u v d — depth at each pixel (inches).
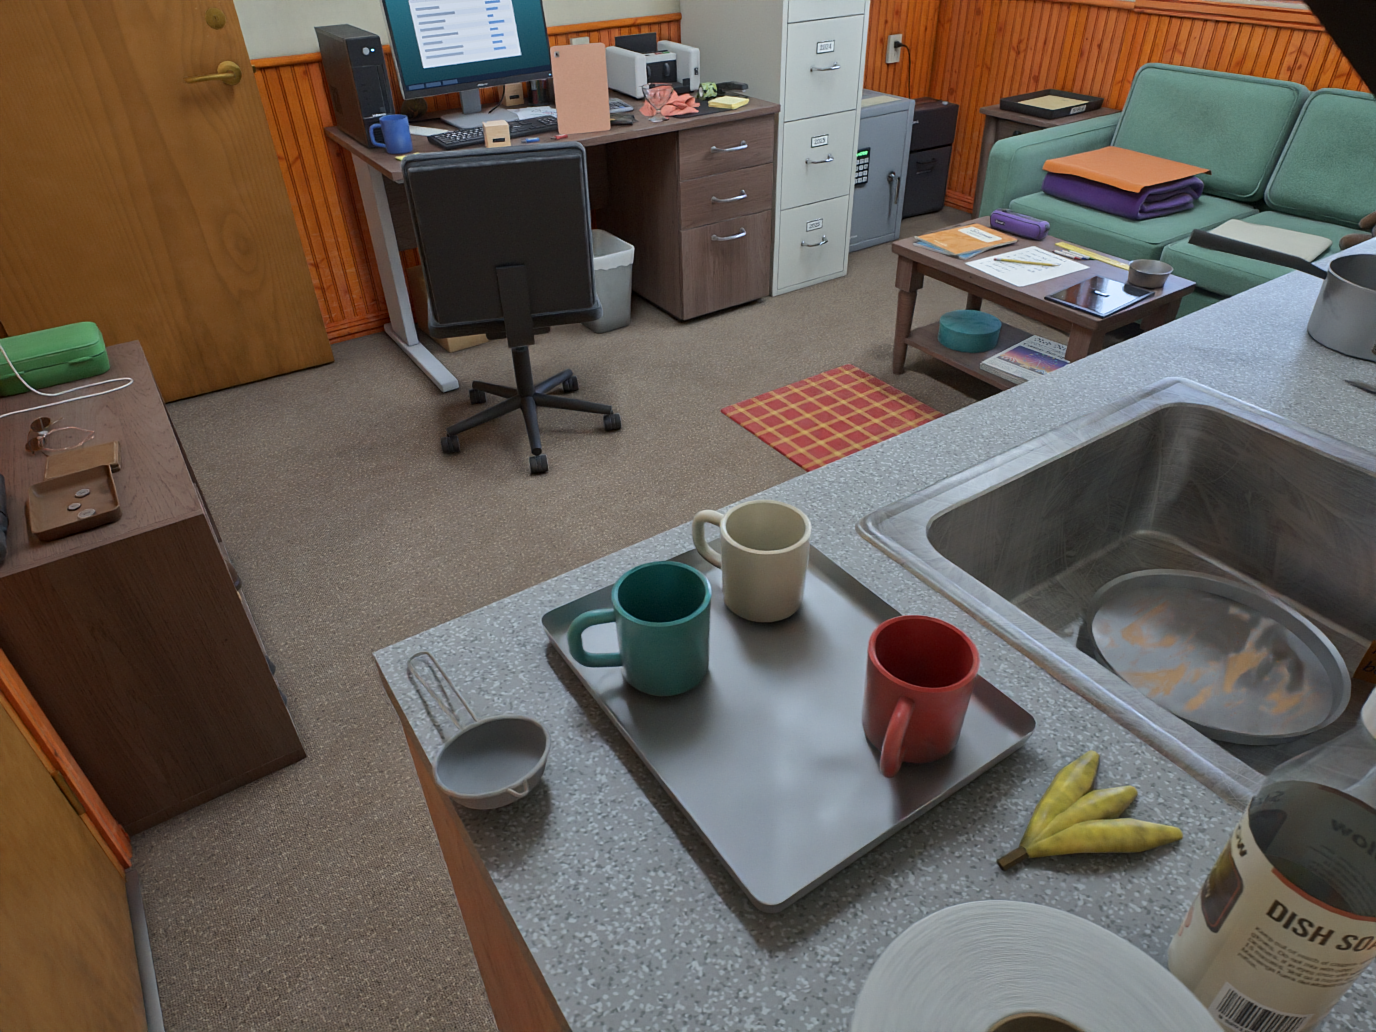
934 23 165.51
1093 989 10.27
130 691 58.39
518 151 81.60
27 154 96.42
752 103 123.30
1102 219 117.39
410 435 108.91
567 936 20.23
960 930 10.87
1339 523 36.01
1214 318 46.61
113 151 100.27
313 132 116.77
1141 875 21.14
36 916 42.74
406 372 122.85
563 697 26.12
